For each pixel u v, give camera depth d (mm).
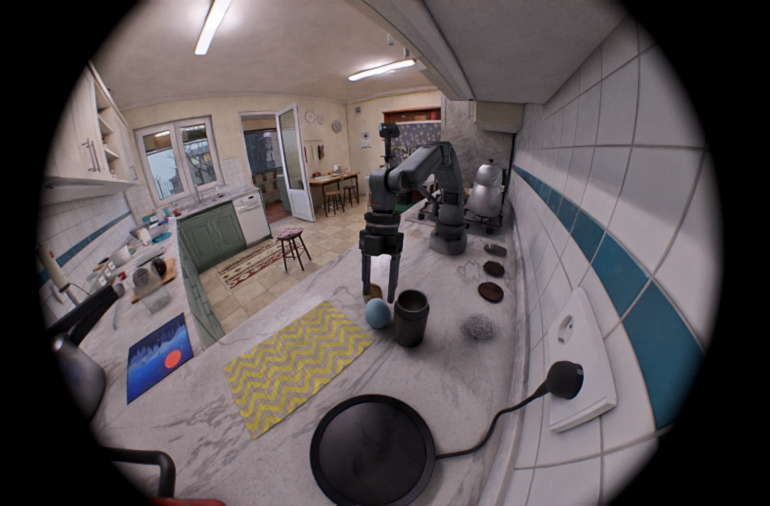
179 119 1516
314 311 443
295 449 179
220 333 921
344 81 2626
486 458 154
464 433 196
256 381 271
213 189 2281
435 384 278
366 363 324
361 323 412
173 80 991
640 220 78
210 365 280
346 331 391
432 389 270
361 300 478
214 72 1259
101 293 190
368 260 381
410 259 638
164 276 532
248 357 315
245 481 117
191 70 1010
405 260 634
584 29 72
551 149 352
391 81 2757
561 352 147
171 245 857
